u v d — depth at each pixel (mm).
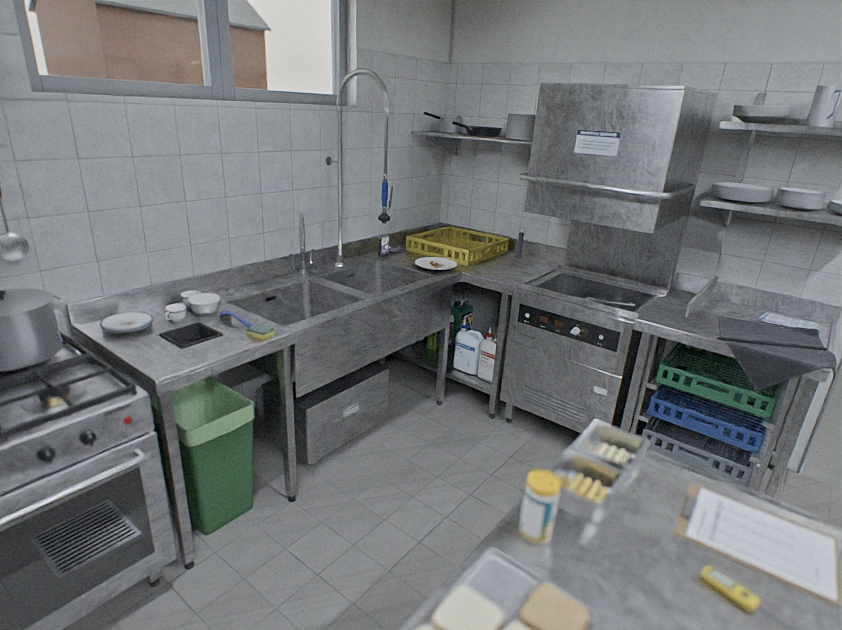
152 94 2218
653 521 1262
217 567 2128
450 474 2742
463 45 3476
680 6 2677
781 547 1201
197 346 2029
